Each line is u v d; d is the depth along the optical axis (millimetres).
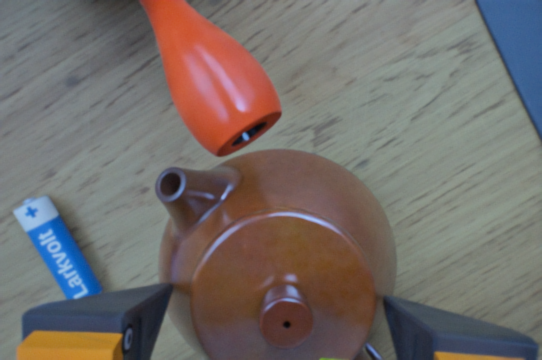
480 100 223
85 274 216
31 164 218
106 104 216
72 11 209
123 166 220
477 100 223
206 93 138
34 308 133
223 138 140
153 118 218
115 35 211
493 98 223
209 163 222
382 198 228
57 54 212
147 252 227
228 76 138
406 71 219
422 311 159
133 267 228
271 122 153
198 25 146
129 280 229
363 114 221
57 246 211
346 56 217
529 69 218
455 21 217
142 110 217
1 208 221
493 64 220
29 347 122
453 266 235
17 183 219
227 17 212
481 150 226
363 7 214
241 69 140
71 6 209
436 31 217
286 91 218
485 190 229
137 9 210
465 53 219
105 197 222
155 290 171
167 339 234
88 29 211
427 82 220
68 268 212
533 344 129
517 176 229
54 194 221
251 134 158
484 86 222
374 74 219
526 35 216
